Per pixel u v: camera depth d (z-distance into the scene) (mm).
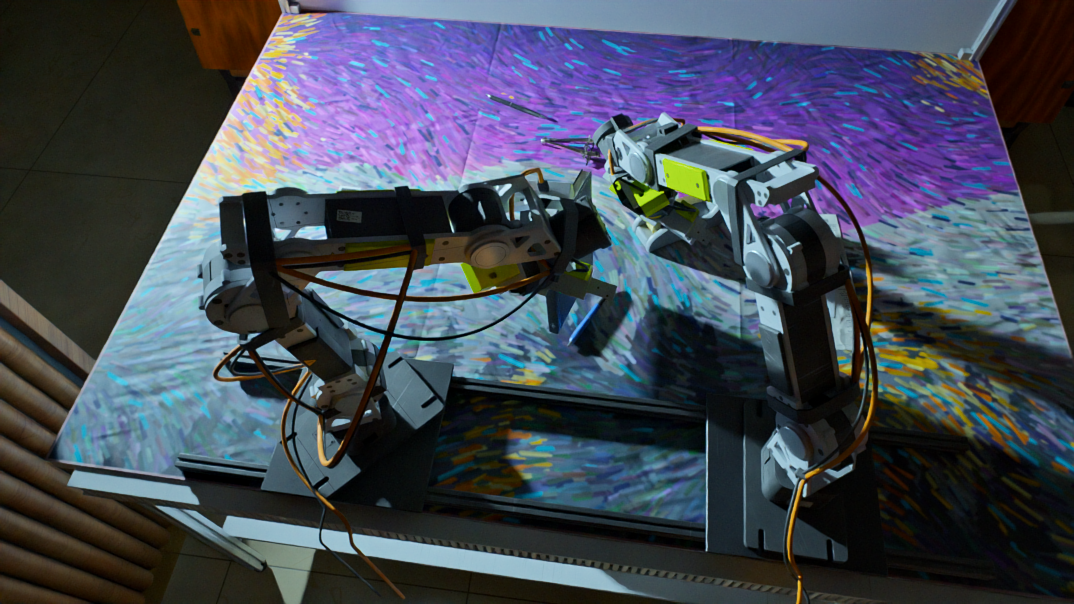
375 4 1542
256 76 1457
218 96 2641
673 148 879
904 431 980
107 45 2825
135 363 1092
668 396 1040
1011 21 1589
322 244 619
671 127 885
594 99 1394
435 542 962
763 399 1006
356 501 938
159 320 1134
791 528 809
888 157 1291
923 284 1137
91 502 1363
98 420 1040
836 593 889
